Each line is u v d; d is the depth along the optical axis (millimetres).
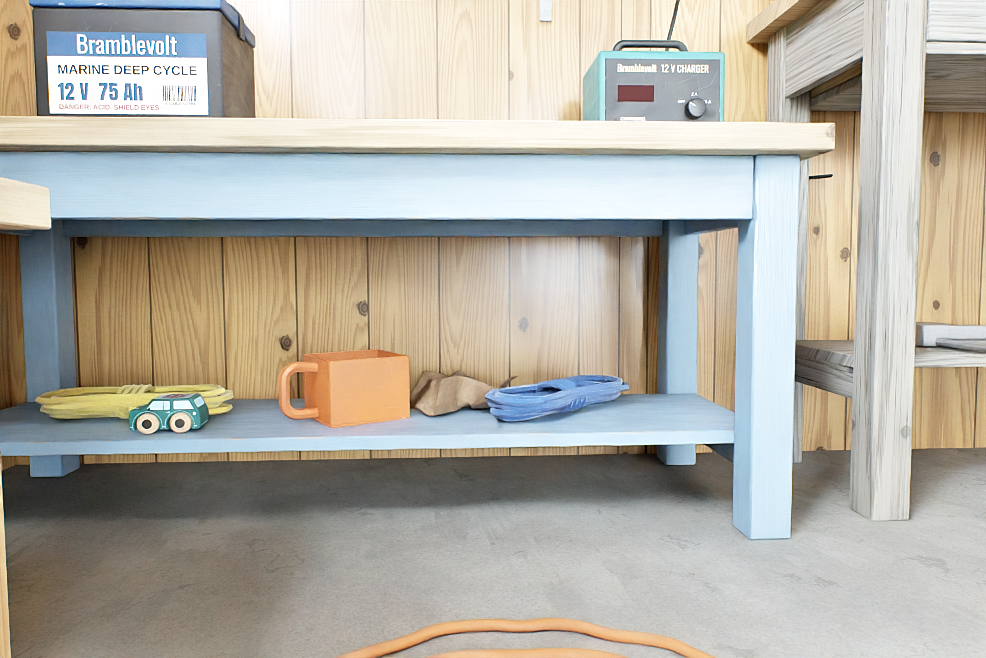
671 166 924
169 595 798
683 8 1371
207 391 1089
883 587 811
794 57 1262
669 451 1332
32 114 1317
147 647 686
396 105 1352
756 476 950
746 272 957
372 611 758
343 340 1376
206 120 851
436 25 1347
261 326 1366
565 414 1127
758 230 928
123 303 1348
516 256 1384
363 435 984
